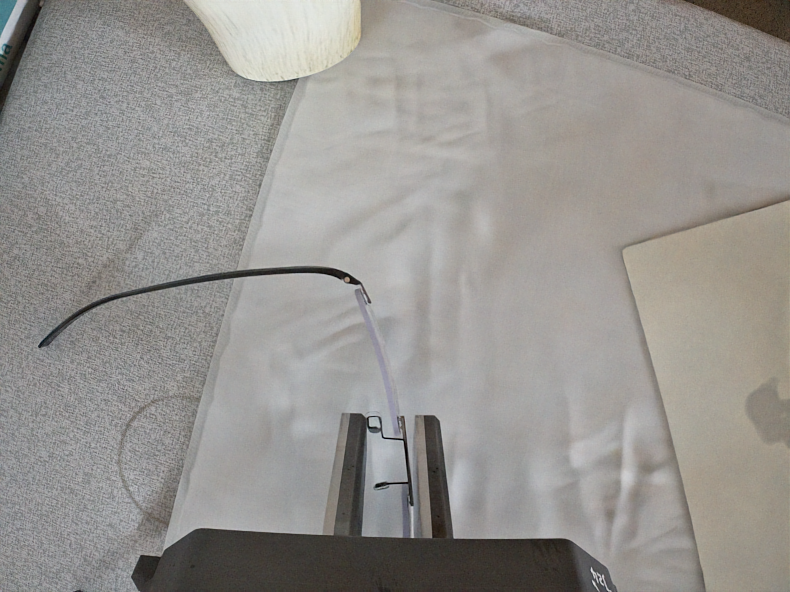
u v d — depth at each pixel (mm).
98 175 200
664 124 201
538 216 199
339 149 200
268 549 111
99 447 195
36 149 201
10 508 194
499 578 106
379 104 201
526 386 196
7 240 199
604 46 203
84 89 202
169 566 111
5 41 204
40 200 200
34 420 196
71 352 197
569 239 198
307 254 198
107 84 202
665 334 196
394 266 198
